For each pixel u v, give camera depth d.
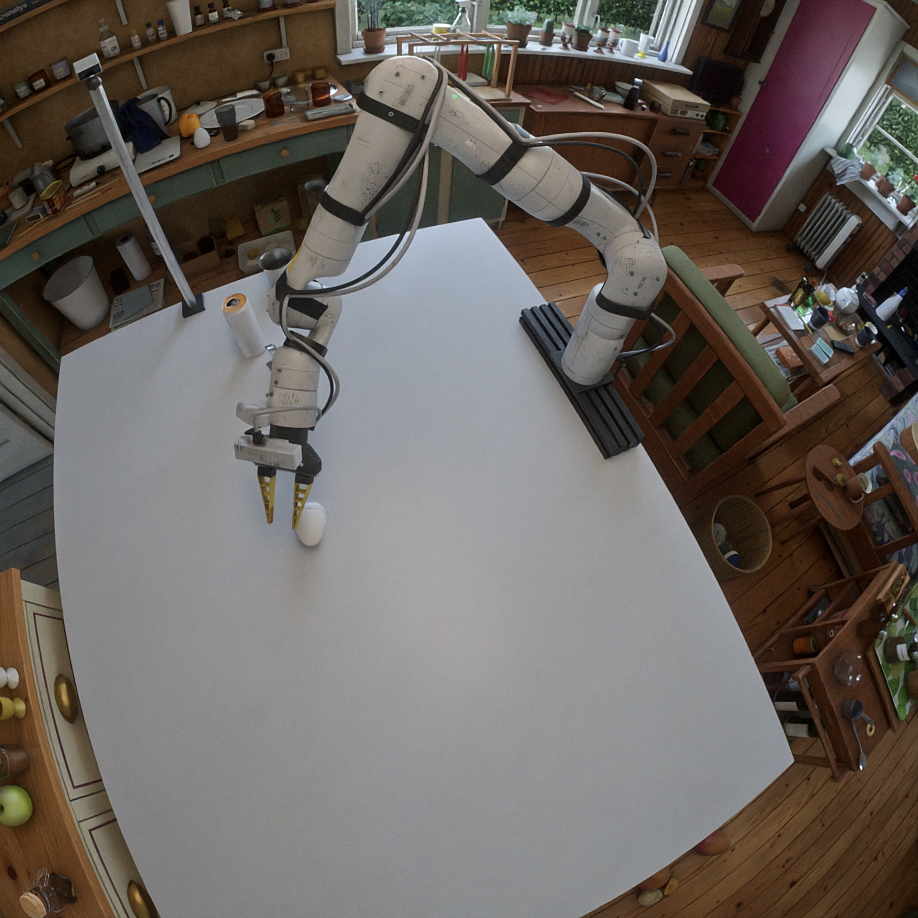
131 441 0.790
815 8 1.249
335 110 1.226
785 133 1.992
